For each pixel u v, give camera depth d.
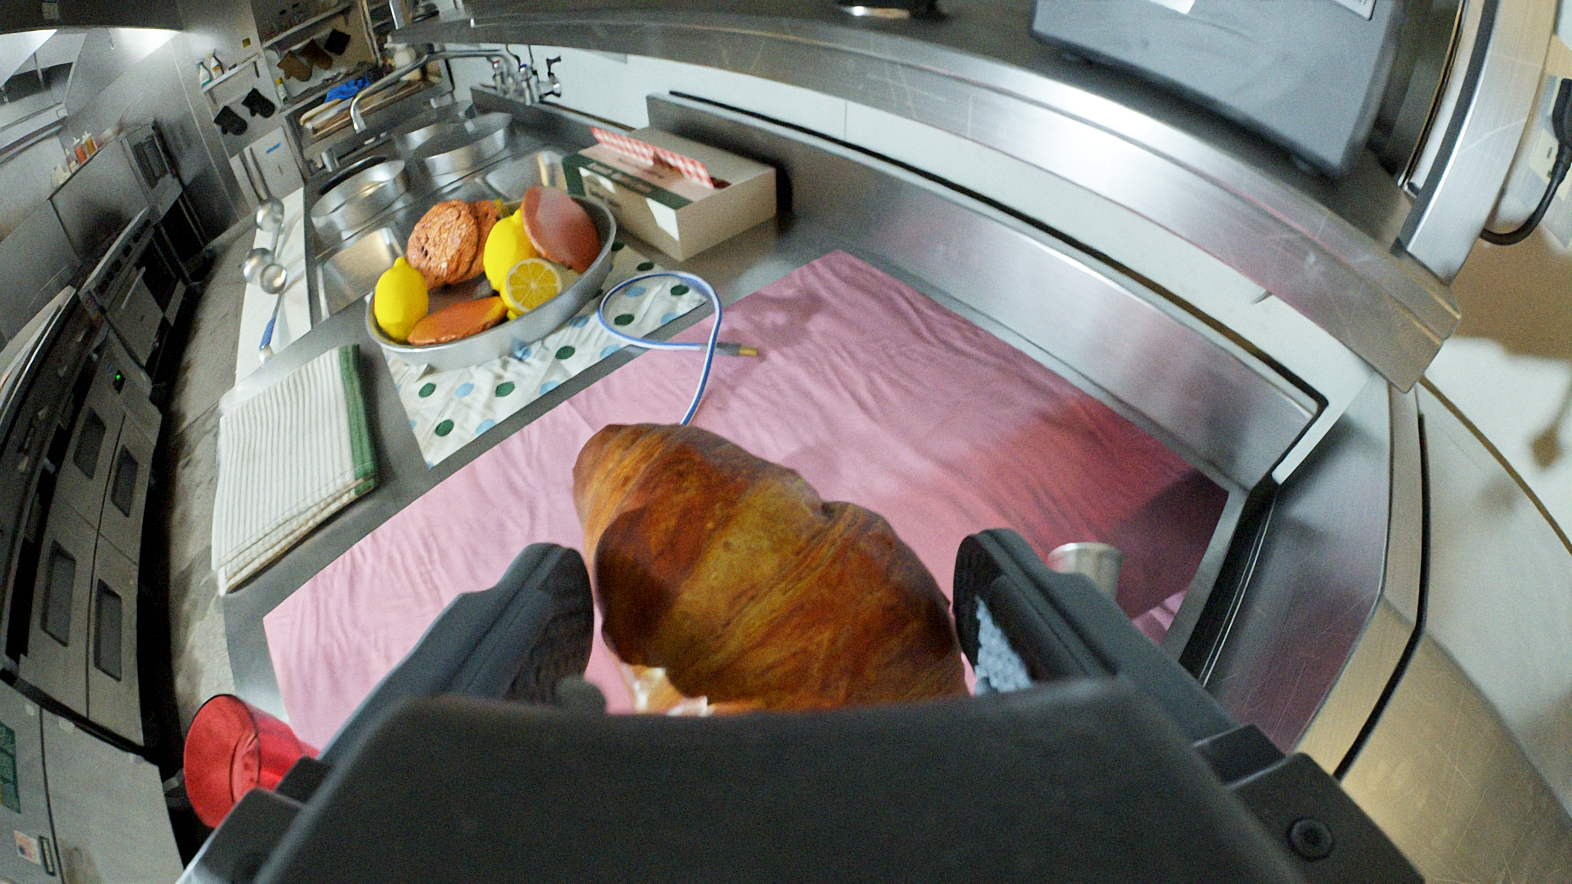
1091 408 0.437
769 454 0.407
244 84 2.413
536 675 0.082
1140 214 0.183
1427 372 0.234
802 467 0.400
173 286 2.160
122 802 0.427
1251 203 0.145
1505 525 0.150
